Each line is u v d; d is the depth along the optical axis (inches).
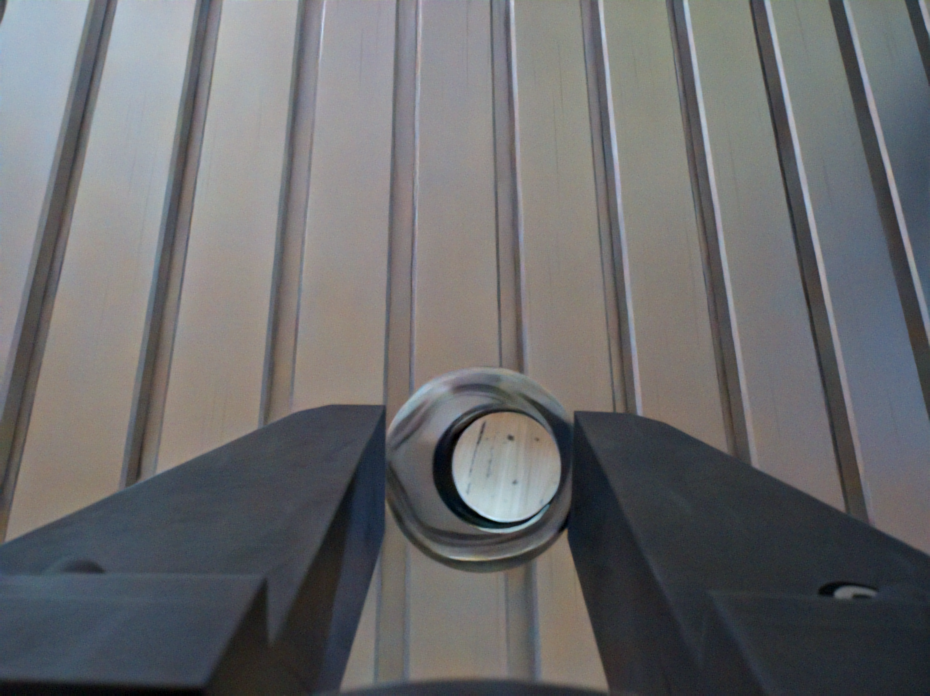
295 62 11.14
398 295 10.45
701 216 11.60
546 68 11.66
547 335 10.01
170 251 10.18
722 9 12.62
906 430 10.19
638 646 2.90
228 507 3.19
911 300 11.19
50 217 9.86
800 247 11.53
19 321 9.18
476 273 10.21
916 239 11.39
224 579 2.09
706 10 12.56
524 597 9.20
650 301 10.40
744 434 10.01
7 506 8.81
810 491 9.69
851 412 10.20
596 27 12.44
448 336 9.82
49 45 10.64
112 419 8.88
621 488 3.51
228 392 9.17
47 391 8.90
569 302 10.23
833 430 10.56
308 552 2.78
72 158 10.48
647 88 11.78
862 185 11.63
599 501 3.86
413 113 11.60
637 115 11.56
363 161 10.62
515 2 12.07
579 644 8.64
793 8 12.84
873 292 10.93
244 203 10.14
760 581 2.66
